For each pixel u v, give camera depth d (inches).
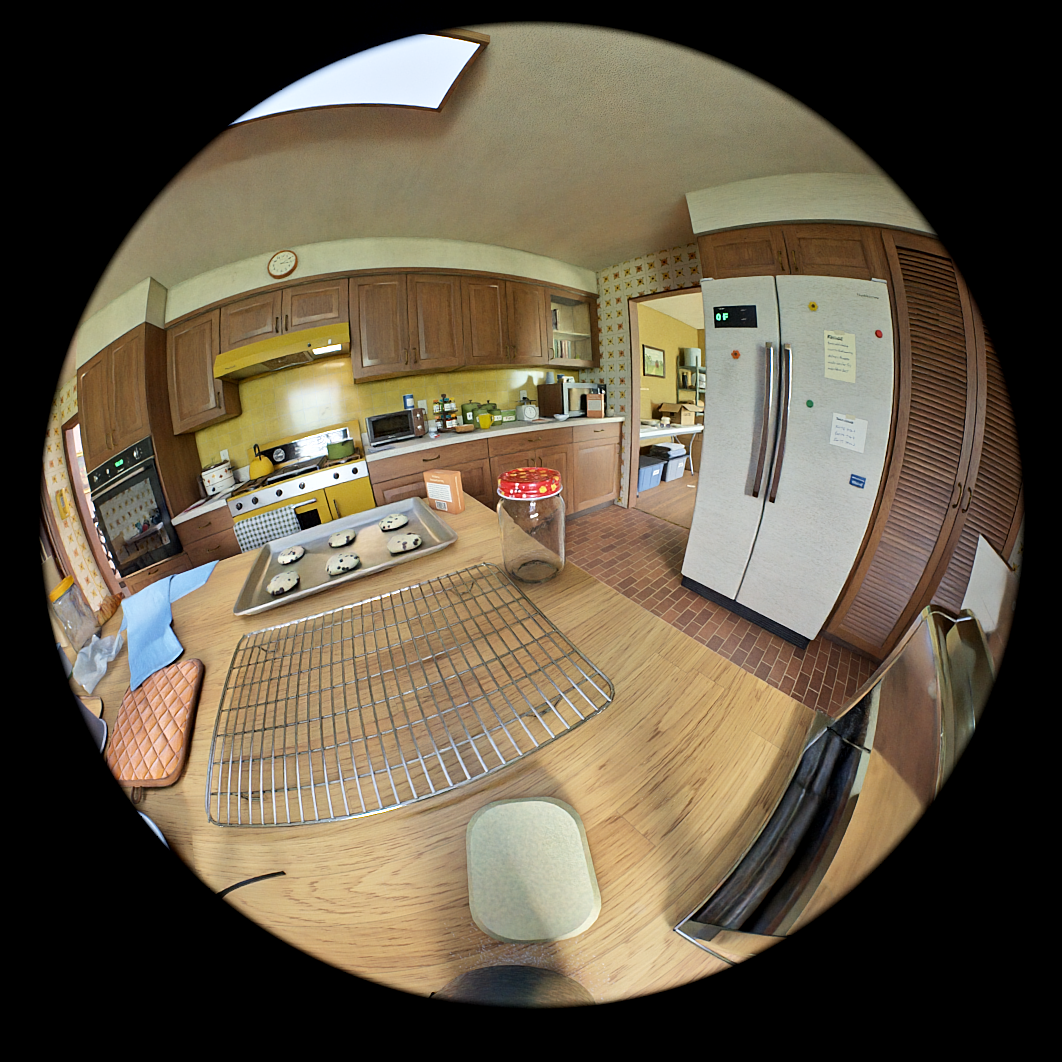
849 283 15.14
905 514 20.76
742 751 4.90
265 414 55.15
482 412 81.25
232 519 41.86
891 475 22.45
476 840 3.58
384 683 7.57
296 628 9.37
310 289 42.83
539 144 22.08
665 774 5.02
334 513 56.62
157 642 5.88
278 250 31.81
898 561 22.56
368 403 72.64
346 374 65.88
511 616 11.58
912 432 17.11
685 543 83.42
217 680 6.19
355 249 43.68
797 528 36.81
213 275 23.25
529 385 100.92
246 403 50.42
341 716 6.69
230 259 23.77
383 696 7.72
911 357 12.85
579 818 4.16
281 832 2.38
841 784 2.22
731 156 14.71
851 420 24.21
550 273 75.48
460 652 9.79
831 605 31.77
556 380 106.59
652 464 126.18
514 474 12.81
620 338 88.86
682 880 2.18
